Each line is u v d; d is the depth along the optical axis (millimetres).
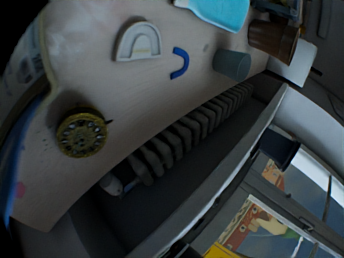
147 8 94
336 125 487
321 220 403
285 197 508
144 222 354
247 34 299
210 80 319
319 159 653
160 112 253
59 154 113
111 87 142
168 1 102
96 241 190
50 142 94
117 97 160
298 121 703
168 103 256
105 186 237
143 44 125
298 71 517
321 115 548
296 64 498
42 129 76
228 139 586
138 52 128
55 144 103
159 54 154
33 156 70
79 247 128
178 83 242
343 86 705
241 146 287
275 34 235
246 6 177
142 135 248
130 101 183
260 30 258
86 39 71
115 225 330
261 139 424
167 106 259
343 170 542
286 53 255
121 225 334
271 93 737
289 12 146
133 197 402
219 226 441
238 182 585
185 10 132
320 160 648
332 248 270
